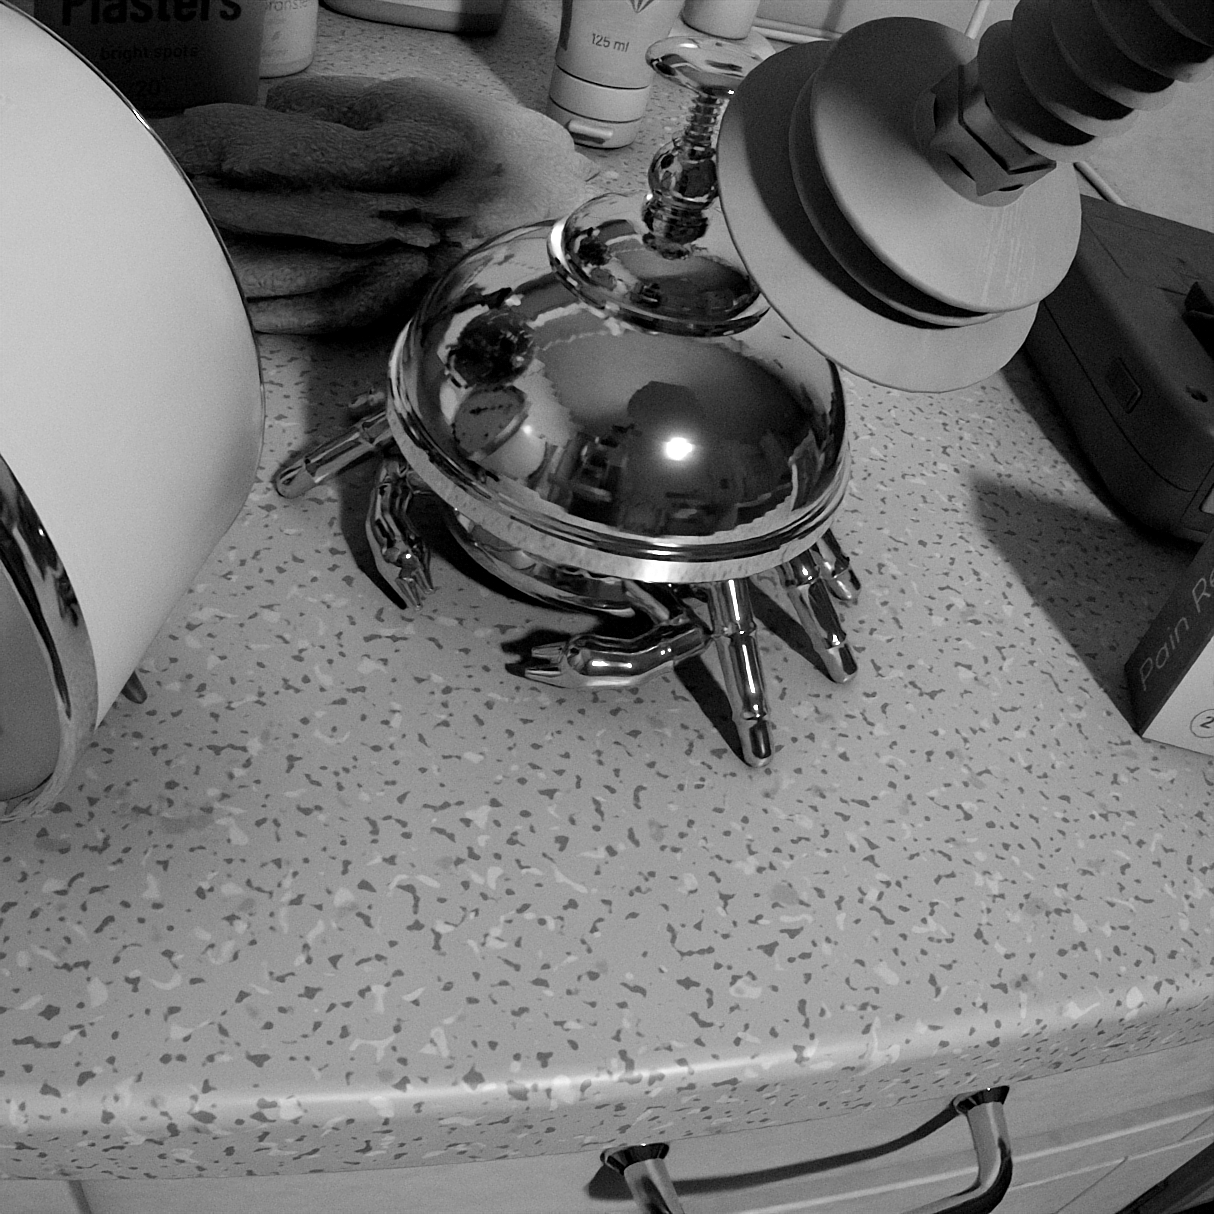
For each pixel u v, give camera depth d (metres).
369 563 0.227
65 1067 0.147
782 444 0.195
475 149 0.301
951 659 0.243
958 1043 0.182
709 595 0.207
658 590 0.212
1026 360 0.345
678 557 0.193
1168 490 0.280
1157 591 0.277
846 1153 0.317
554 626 0.225
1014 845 0.211
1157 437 0.279
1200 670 0.224
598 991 0.174
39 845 0.169
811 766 0.214
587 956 0.178
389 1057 0.160
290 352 0.269
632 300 0.190
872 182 0.120
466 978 0.171
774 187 0.130
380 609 0.219
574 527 0.191
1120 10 0.093
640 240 0.191
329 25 0.423
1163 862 0.215
